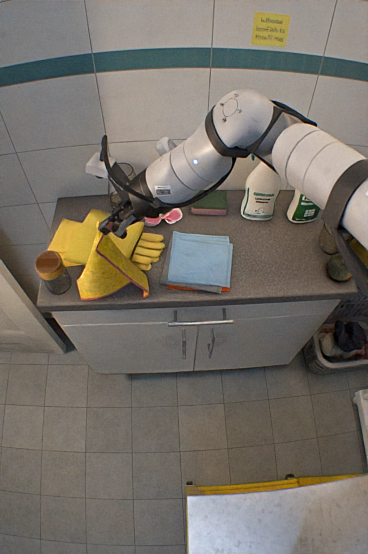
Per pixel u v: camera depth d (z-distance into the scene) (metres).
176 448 1.379
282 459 1.349
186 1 0.551
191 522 0.584
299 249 0.900
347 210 0.290
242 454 1.365
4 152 0.830
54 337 1.439
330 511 0.586
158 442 1.391
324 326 1.667
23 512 1.199
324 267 0.872
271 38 0.620
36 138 0.807
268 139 0.386
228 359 1.309
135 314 0.936
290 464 1.336
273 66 0.680
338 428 1.410
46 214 1.054
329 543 0.549
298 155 0.326
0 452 1.330
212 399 1.492
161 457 1.358
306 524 0.575
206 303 0.836
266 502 0.603
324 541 0.552
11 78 0.654
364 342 1.580
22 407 1.446
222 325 1.029
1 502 1.212
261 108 0.357
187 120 0.803
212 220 0.946
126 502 1.254
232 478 1.312
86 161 0.891
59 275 0.770
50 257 0.767
